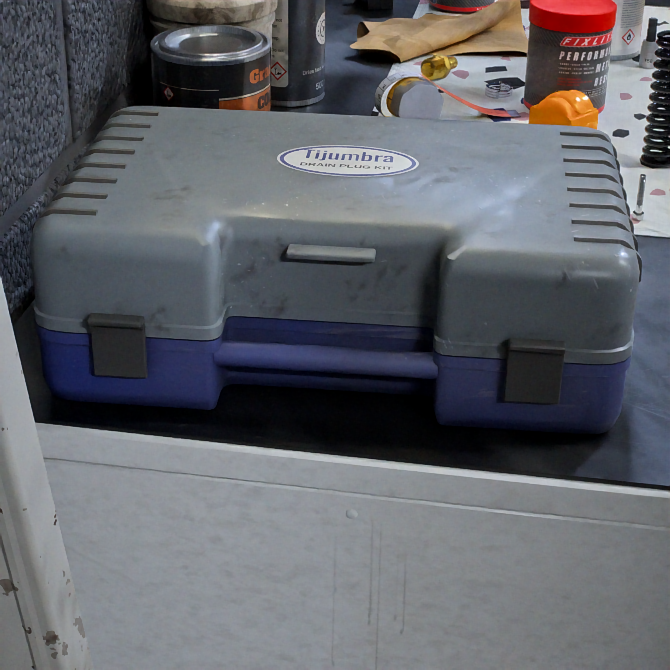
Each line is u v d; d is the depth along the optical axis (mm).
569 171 798
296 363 743
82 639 504
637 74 1314
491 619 771
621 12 1325
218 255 729
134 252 720
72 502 783
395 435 753
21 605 476
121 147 828
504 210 752
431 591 769
